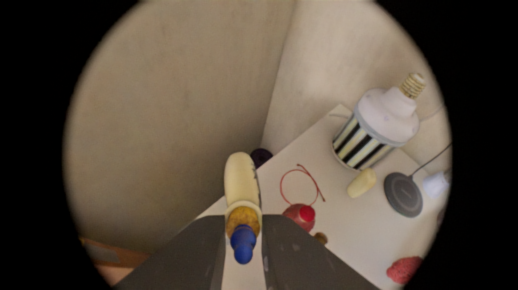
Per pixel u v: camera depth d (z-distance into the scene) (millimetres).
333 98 430
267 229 78
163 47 245
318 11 332
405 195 276
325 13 324
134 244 593
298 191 266
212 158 593
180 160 473
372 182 217
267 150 757
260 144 831
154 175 434
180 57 277
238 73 405
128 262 277
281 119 623
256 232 84
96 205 343
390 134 210
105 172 313
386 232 245
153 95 289
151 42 226
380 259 222
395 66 289
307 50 407
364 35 298
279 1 329
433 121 282
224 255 86
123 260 265
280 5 339
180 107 352
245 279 195
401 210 259
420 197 277
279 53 458
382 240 238
